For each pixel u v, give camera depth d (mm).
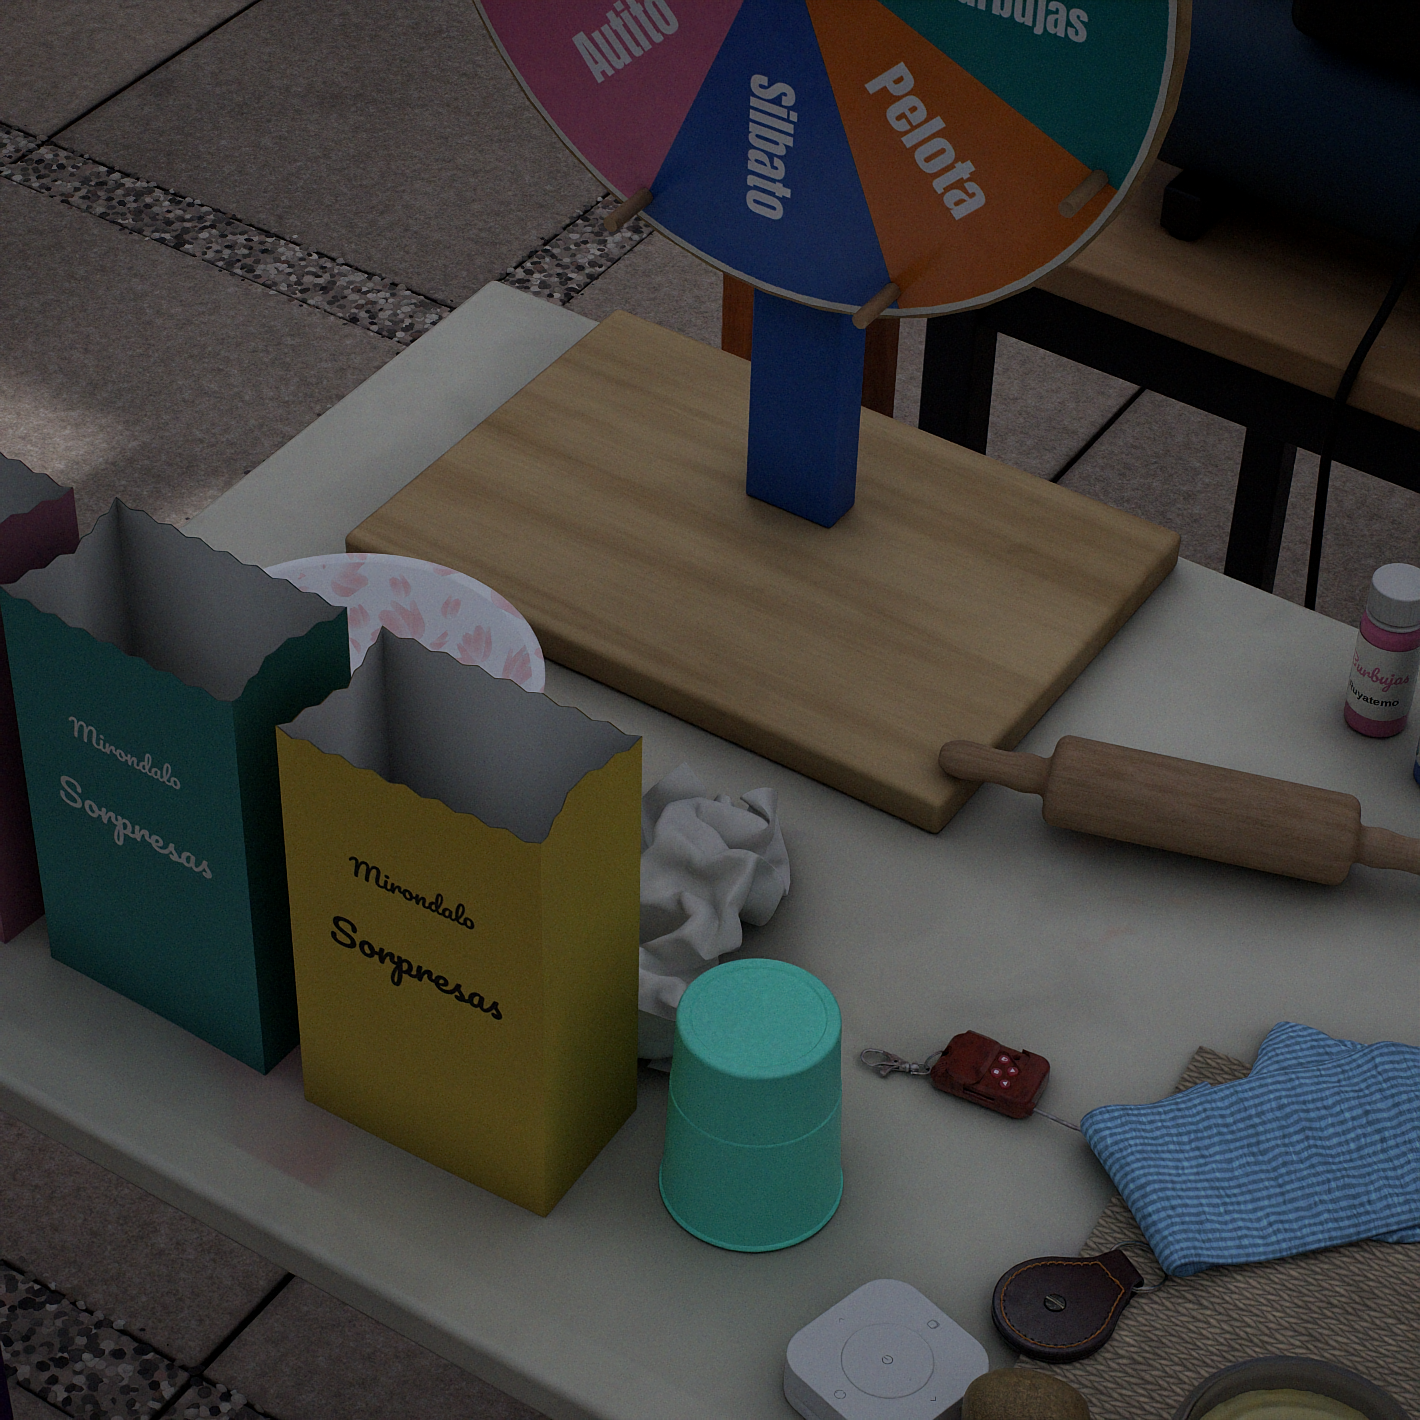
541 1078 1345
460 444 1750
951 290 1533
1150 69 1407
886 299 1542
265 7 3554
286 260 3210
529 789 1359
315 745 1300
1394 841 1537
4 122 3380
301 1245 1389
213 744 1338
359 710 1347
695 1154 1366
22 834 1489
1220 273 1849
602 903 1343
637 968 1389
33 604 1383
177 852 1396
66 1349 2265
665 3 1533
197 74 3453
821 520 1703
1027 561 1690
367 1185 1411
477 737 1358
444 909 1317
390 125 3390
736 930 1469
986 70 1454
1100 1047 1478
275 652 1343
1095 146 1444
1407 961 1521
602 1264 1383
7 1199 2358
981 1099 1447
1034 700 1616
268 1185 1409
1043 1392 1281
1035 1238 1398
